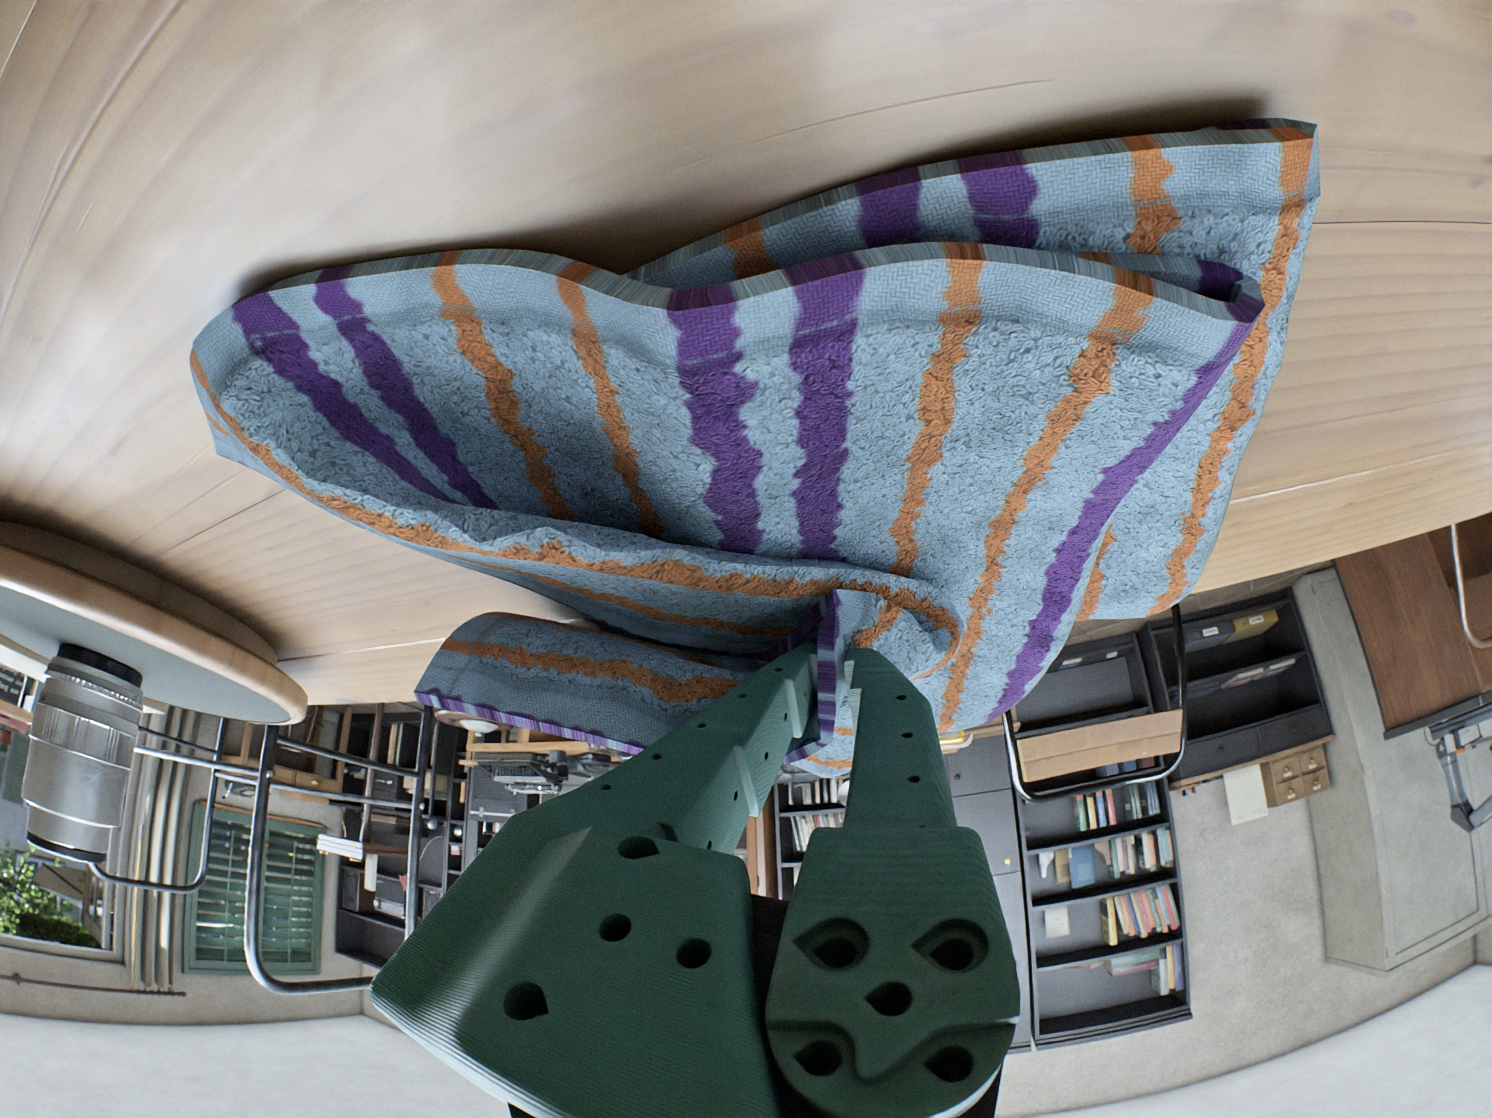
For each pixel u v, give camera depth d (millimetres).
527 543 91
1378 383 87
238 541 136
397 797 3683
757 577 109
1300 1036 1638
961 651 155
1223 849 2342
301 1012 2896
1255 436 108
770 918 54
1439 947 1172
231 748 3189
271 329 69
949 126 57
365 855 2464
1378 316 71
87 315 62
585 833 61
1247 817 2147
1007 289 64
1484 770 1408
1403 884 1433
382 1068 2501
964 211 63
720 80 53
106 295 60
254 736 3405
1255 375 74
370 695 291
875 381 80
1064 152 53
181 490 112
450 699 107
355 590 166
